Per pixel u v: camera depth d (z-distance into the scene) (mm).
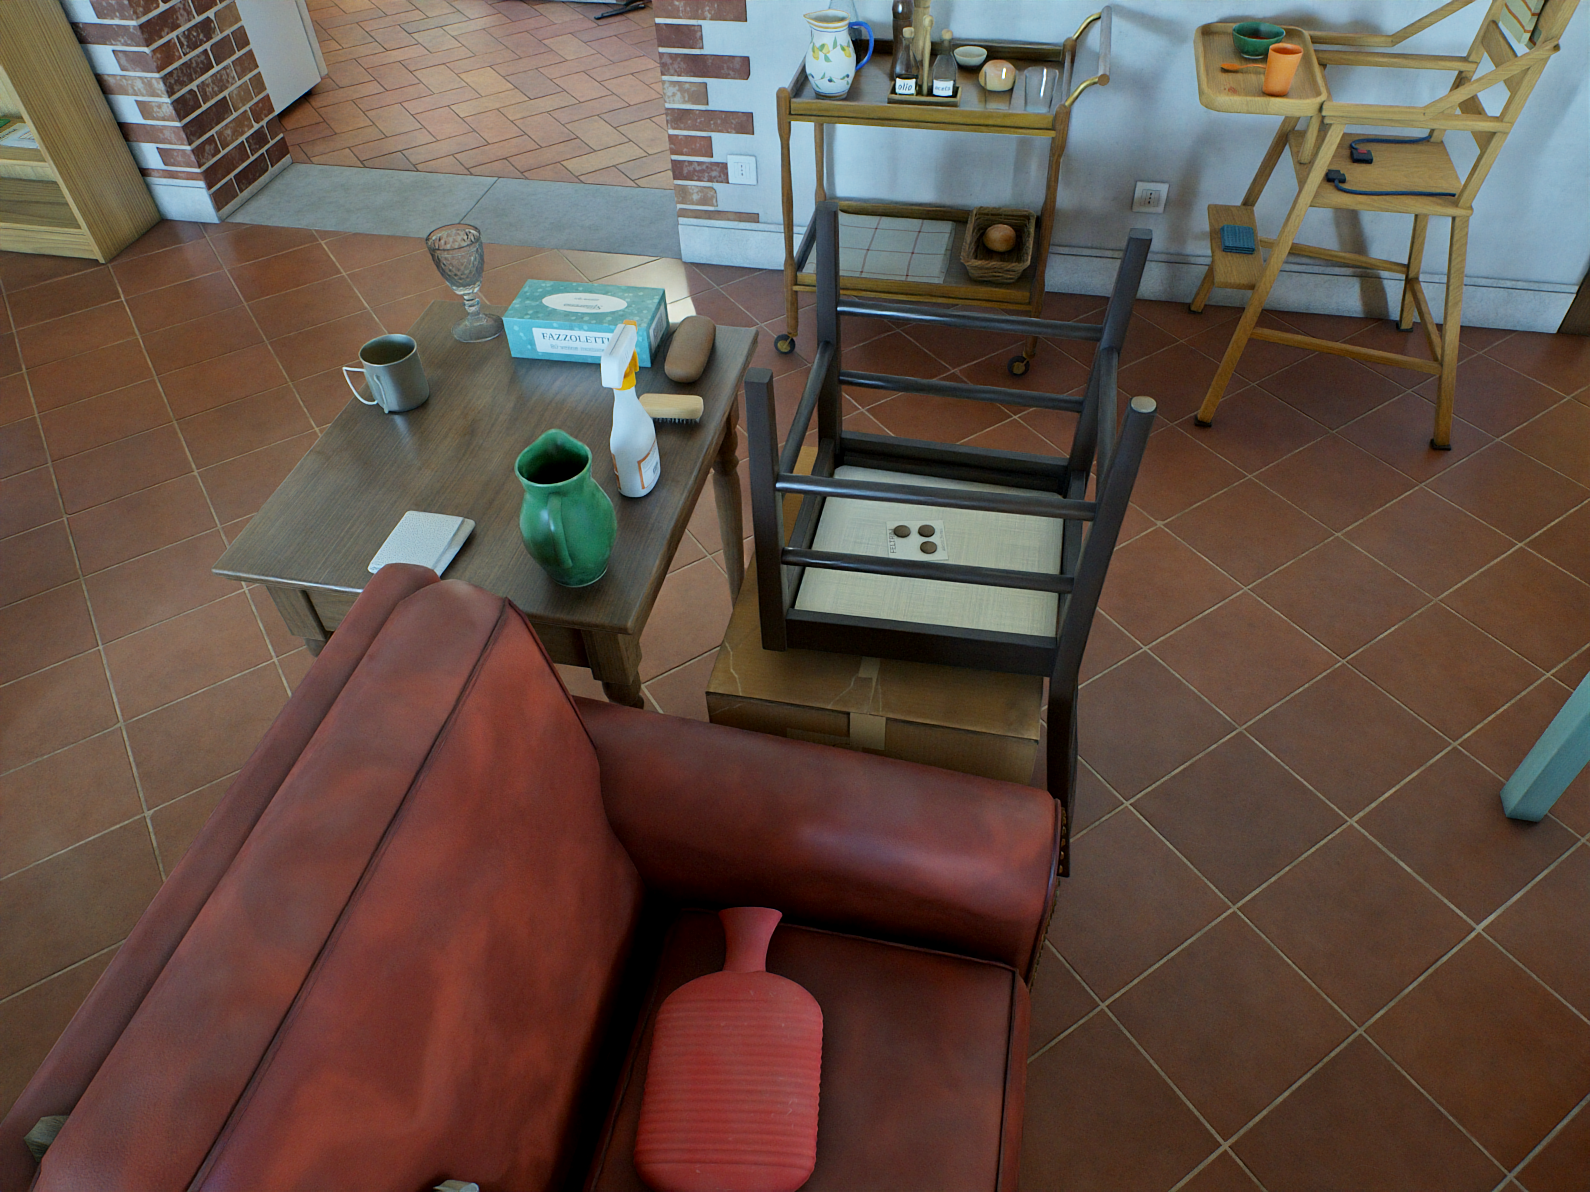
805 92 2645
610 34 4806
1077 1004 1742
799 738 1530
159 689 2247
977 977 1331
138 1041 832
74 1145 781
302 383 2998
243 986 855
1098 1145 1596
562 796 1216
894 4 2577
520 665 1154
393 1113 936
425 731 1033
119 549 2547
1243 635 2276
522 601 1387
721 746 1341
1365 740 2084
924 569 1356
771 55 2931
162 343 3157
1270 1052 1682
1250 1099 1635
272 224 3650
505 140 4065
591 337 1720
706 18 2893
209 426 2873
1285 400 2834
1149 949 1803
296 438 2827
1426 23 2465
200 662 2296
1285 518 2522
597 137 4064
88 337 3190
